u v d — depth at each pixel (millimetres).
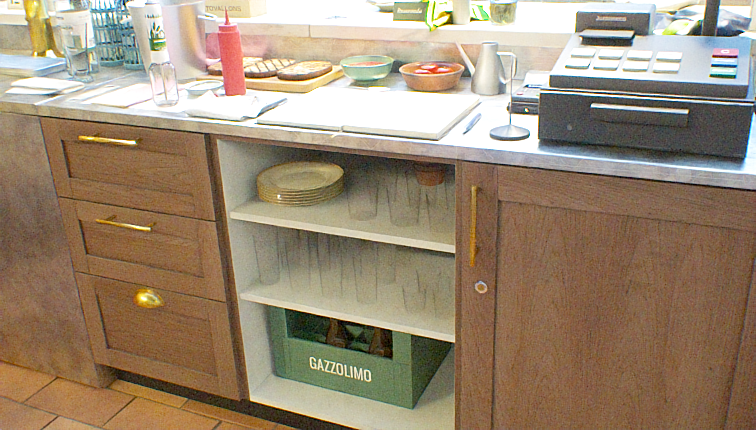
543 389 1561
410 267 1938
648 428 1493
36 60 2249
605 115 1310
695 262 1328
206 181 1717
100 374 2182
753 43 1614
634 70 1348
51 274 2079
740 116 1245
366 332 2033
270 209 1763
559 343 1504
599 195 1346
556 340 1504
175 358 2009
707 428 1440
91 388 2209
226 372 1934
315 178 1819
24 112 1876
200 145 1684
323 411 1882
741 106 1238
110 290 2001
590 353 1484
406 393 1860
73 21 2049
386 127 1491
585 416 1544
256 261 1902
